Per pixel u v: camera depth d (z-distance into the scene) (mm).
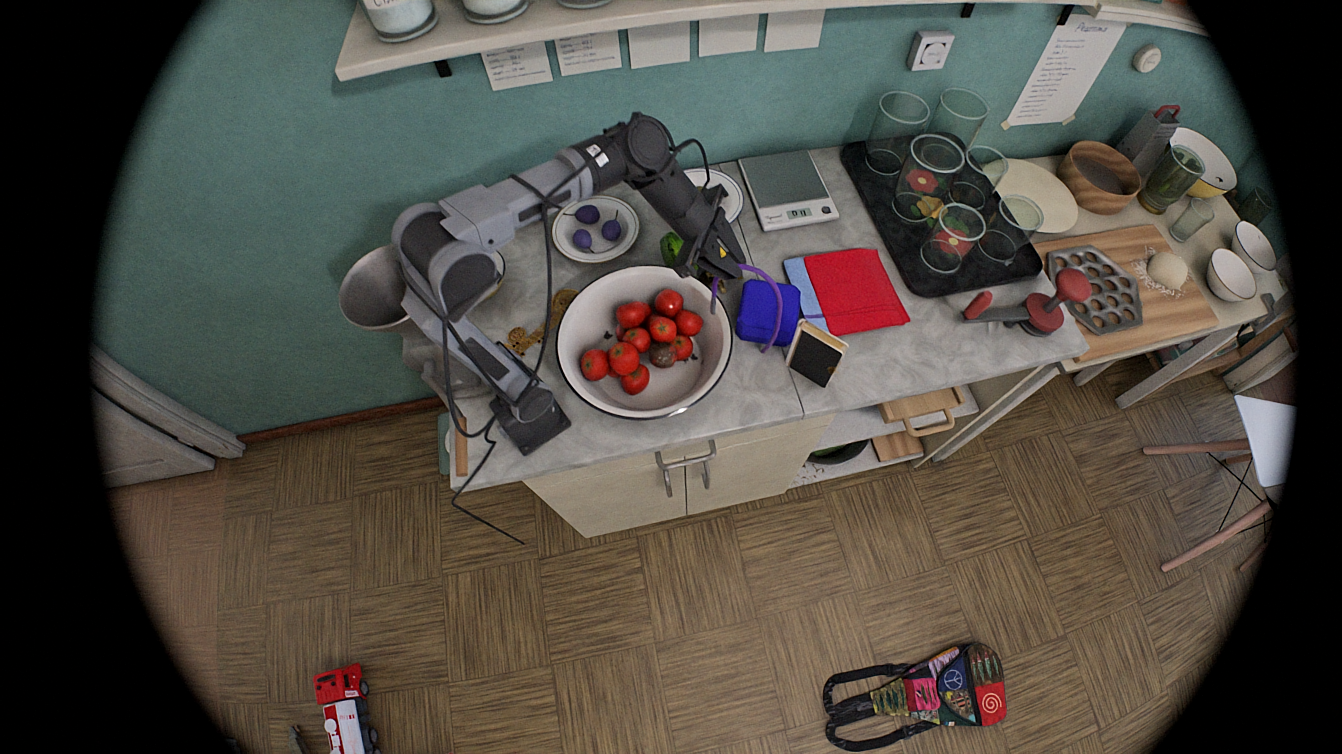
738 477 1252
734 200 1061
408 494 1635
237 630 1411
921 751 1302
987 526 1590
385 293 668
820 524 1600
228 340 1245
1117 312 1054
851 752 1307
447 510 1613
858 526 1596
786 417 859
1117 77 1126
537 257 1014
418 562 1536
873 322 935
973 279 989
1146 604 1456
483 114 912
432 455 1697
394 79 811
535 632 1452
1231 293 1054
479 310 956
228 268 1048
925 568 1535
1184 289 1103
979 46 997
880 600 1494
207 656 1361
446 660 1409
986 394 1238
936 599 1492
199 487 1622
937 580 1518
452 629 1450
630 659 1422
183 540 1531
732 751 1313
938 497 1636
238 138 809
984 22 948
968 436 1471
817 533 1587
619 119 989
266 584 1485
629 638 1448
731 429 849
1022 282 991
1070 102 1176
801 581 1522
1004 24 958
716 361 833
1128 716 1301
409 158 950
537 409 740
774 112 1053
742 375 895
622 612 1481
